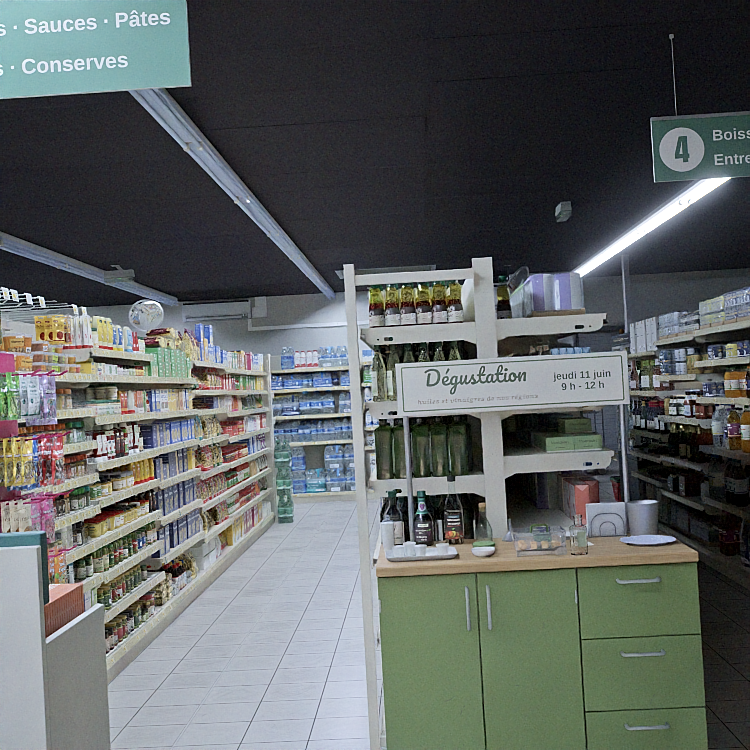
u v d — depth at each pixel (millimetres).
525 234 10037
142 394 6760
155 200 7316
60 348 5414
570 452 4219
